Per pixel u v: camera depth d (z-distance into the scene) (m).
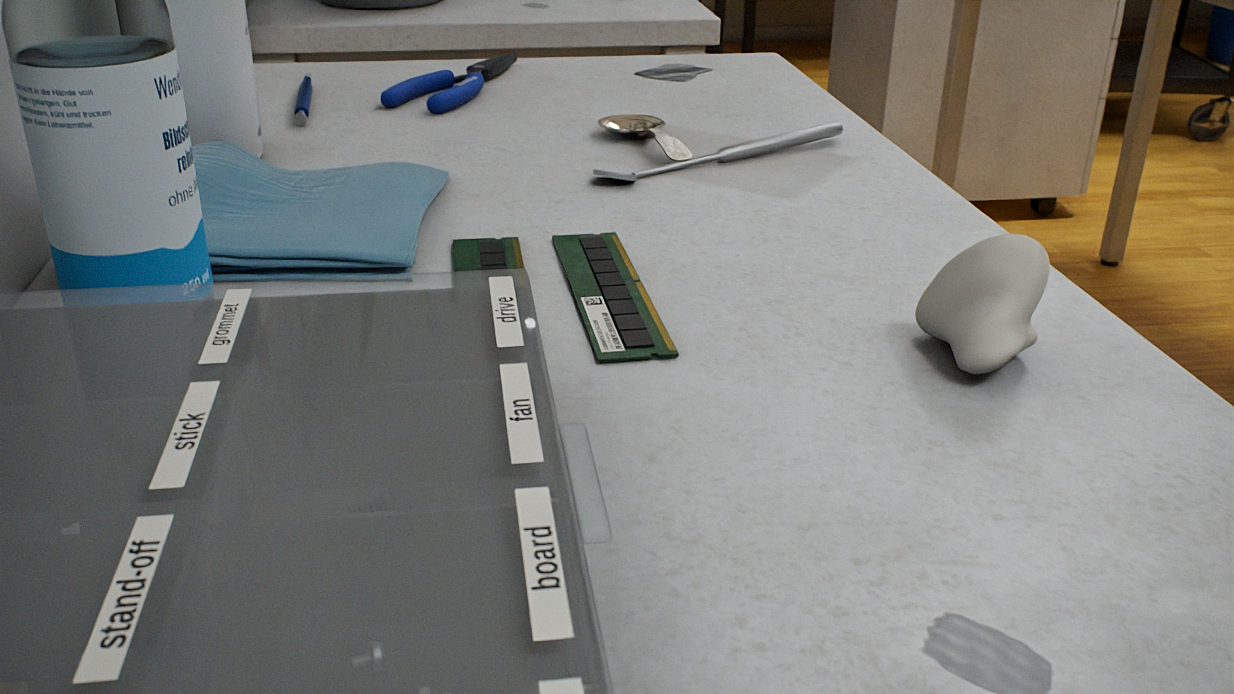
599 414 0.397
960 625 0.299
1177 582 0.316
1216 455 0.377
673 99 0.796
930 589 0.312
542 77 0.852
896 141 2.708
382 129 0.720
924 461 0.372
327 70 0.865
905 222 0.576
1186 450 0.380
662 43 1.077
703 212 0.586
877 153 0.684
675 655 0.288
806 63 4.461
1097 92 2.729
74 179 0.401
